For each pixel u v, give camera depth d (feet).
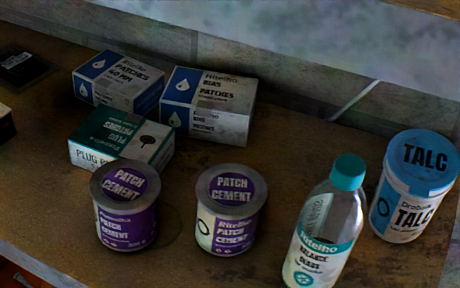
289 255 1.636
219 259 1.885
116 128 2.353
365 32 0.828
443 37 0.746
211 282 1.793
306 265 1.539
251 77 2.718
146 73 2.709
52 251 1.962
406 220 1.722
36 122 2.661
